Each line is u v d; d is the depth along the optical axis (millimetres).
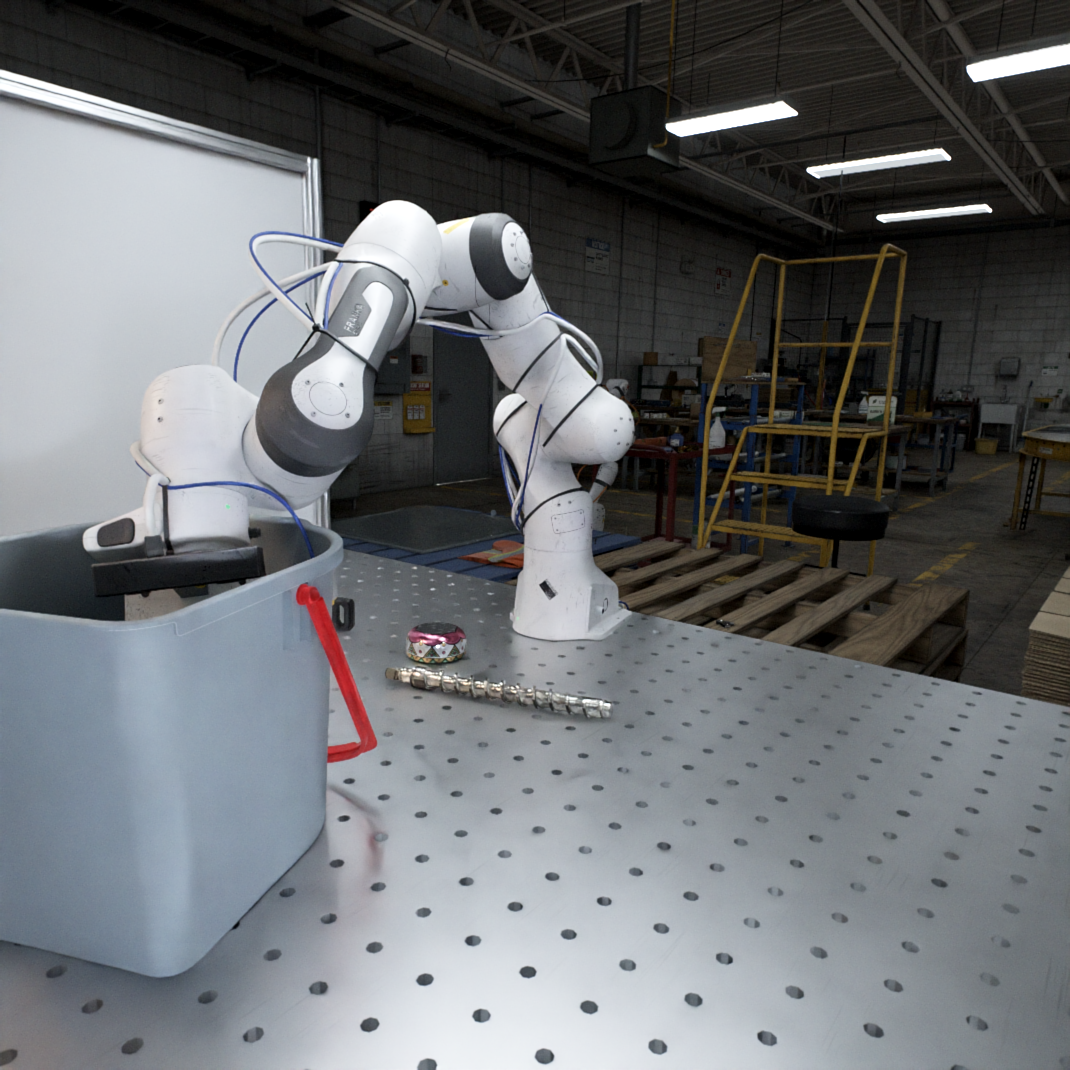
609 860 709
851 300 16958
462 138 8737
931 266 15972
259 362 1762
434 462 9155
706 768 879
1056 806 821
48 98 1356
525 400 1275
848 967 589
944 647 2577
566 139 9692
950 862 720
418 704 1031
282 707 643
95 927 565
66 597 769
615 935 615
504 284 1000
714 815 786
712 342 5647
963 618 2773
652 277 12293
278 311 1782
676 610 2452
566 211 10440
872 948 609
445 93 8113
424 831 747
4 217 1354
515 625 1337
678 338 13171
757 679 1143
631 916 637
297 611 647
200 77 6537
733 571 3019
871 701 1075
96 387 1502
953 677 2710
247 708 597
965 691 1118
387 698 1048
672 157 7882
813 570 3080
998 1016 549
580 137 10463
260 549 674
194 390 741
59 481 1472
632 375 12223
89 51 5894
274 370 1794
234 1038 516
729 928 626
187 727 534
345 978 567
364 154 7868
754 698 1075
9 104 1340
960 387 15948
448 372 9161
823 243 16606
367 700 1040
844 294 17026
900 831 767
